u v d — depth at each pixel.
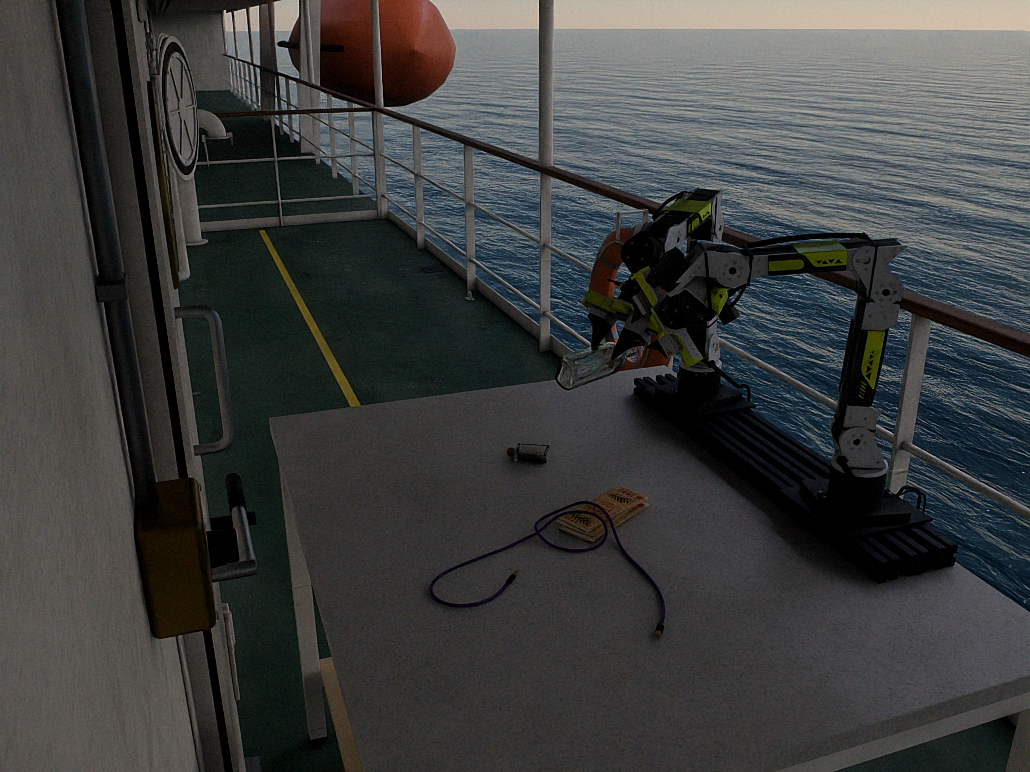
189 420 1.270
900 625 1.388
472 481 1.837
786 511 1.712
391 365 5.148
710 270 1.482
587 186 4.424
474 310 6.136
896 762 2.355
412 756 1.143
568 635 1.371
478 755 1.144
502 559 1.568
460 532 1.652
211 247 7.930
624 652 1.333
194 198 7.932
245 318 5.989
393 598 1.461
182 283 6.818
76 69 0.679
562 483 1.827
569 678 1.280
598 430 2.066
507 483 1.828
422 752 1.149
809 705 1.225
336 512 1.721
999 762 2.349
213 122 7.764
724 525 1.671
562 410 2.174
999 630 1.374
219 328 1.247
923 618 1.404
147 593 0.792
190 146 3.194
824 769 1.206
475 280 6.611
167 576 0.791
